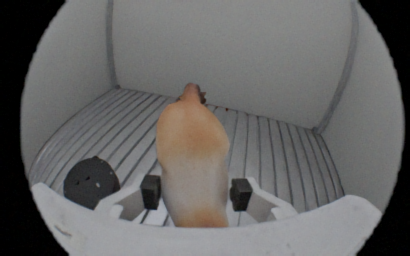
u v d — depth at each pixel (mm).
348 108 323
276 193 278
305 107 451
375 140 187
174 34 412
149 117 433
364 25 154
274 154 367
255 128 451
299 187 285
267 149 379
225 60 432
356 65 271
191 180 79
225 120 466
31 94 147
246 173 310
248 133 426
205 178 81
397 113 93
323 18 264
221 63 441
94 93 475
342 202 51
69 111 363
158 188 87
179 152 80
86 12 258
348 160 286
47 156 226
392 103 116
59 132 307
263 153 365
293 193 272
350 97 314
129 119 412
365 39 185
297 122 492
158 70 501
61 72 278
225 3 326
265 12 317
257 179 300
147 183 76
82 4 208
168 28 402
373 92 202
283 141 416
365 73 230
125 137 350
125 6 360
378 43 115
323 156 382
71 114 375
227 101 515
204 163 82
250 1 307
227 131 422
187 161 80
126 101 496
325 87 389
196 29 391
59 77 276
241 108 518
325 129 445
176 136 83
